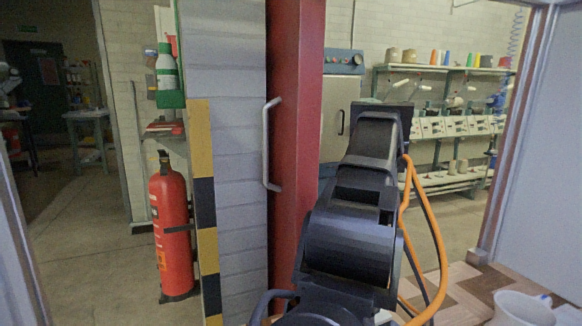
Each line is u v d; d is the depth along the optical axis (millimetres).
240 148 725
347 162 259
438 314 589
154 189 994
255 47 673
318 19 565
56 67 5541
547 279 665
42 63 10121
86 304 1570
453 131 3018
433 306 198
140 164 2273
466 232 2409
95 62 5601
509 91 3894
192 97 650
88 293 1655
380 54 2977
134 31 2130
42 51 5399
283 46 645
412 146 3367
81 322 1449
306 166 645
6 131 4703
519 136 662
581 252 603
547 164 646
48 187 3411
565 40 597
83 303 1578
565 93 605
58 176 3838
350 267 189
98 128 3809
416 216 2708
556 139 626
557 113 620
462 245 2205
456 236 2341
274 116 752
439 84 3390
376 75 2865
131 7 2084
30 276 384
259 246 825
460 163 3093
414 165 3594
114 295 1641
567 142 609
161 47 852
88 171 4080
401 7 2921
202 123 671
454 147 3274
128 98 2231
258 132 732
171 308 1547
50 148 5608
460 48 3363
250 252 819
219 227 762
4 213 335
